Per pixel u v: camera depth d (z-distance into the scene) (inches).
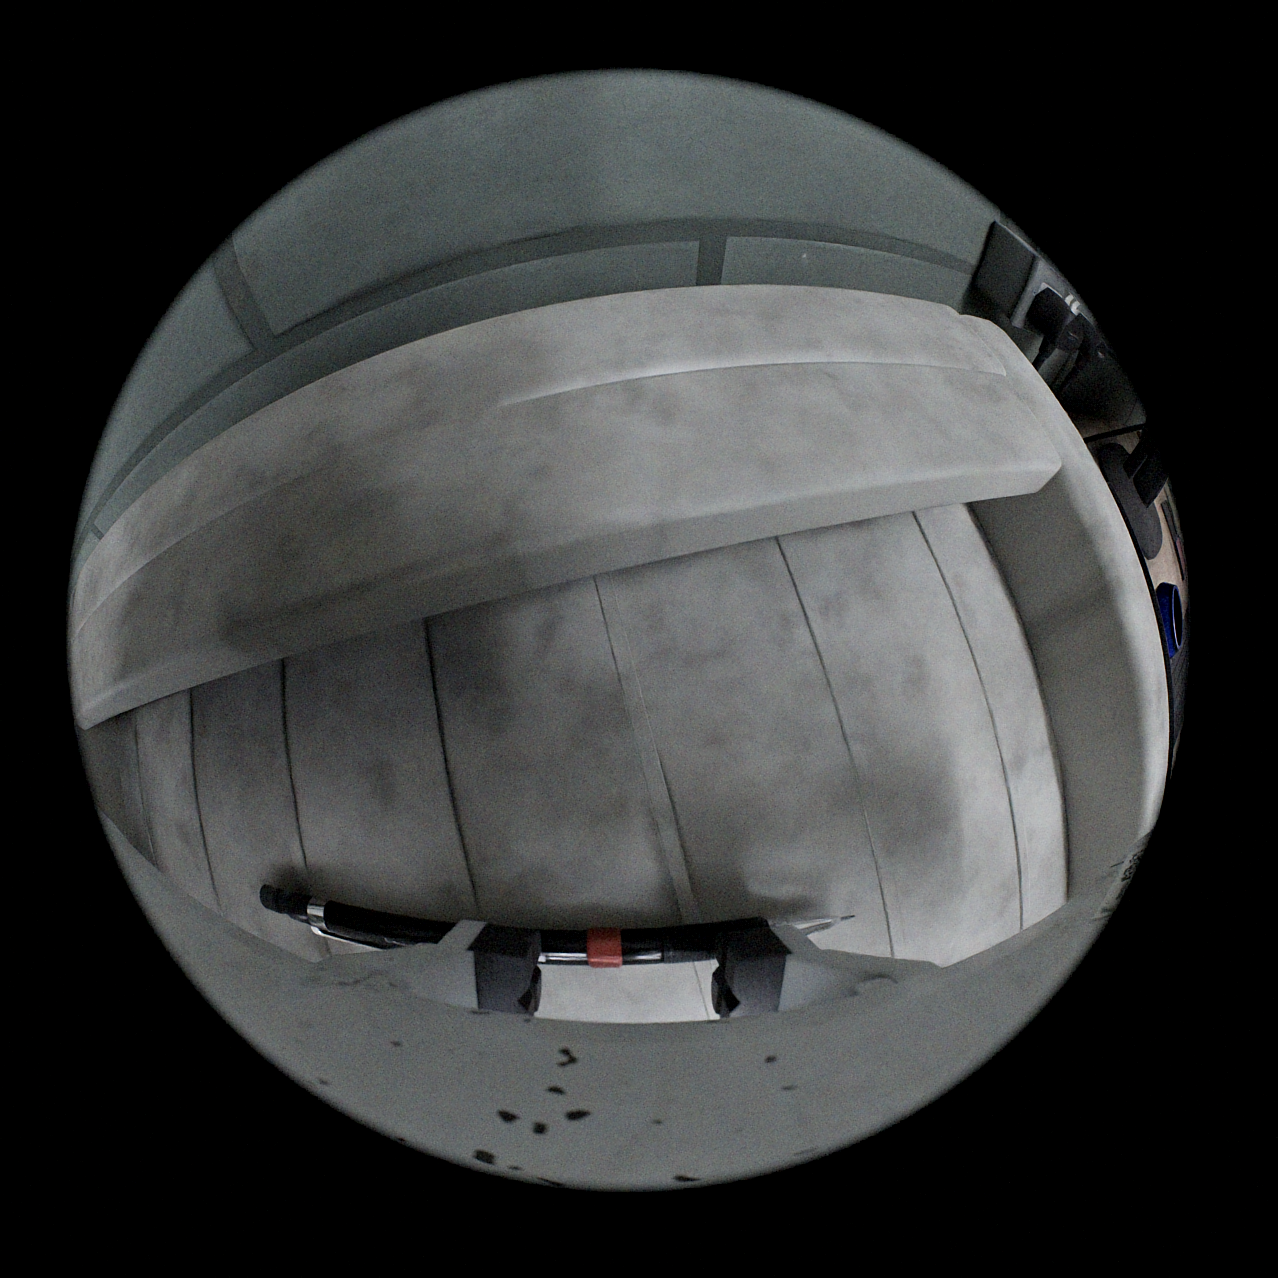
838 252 7.71
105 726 3.68
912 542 4.75
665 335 3.35
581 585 4.60
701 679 4.31
